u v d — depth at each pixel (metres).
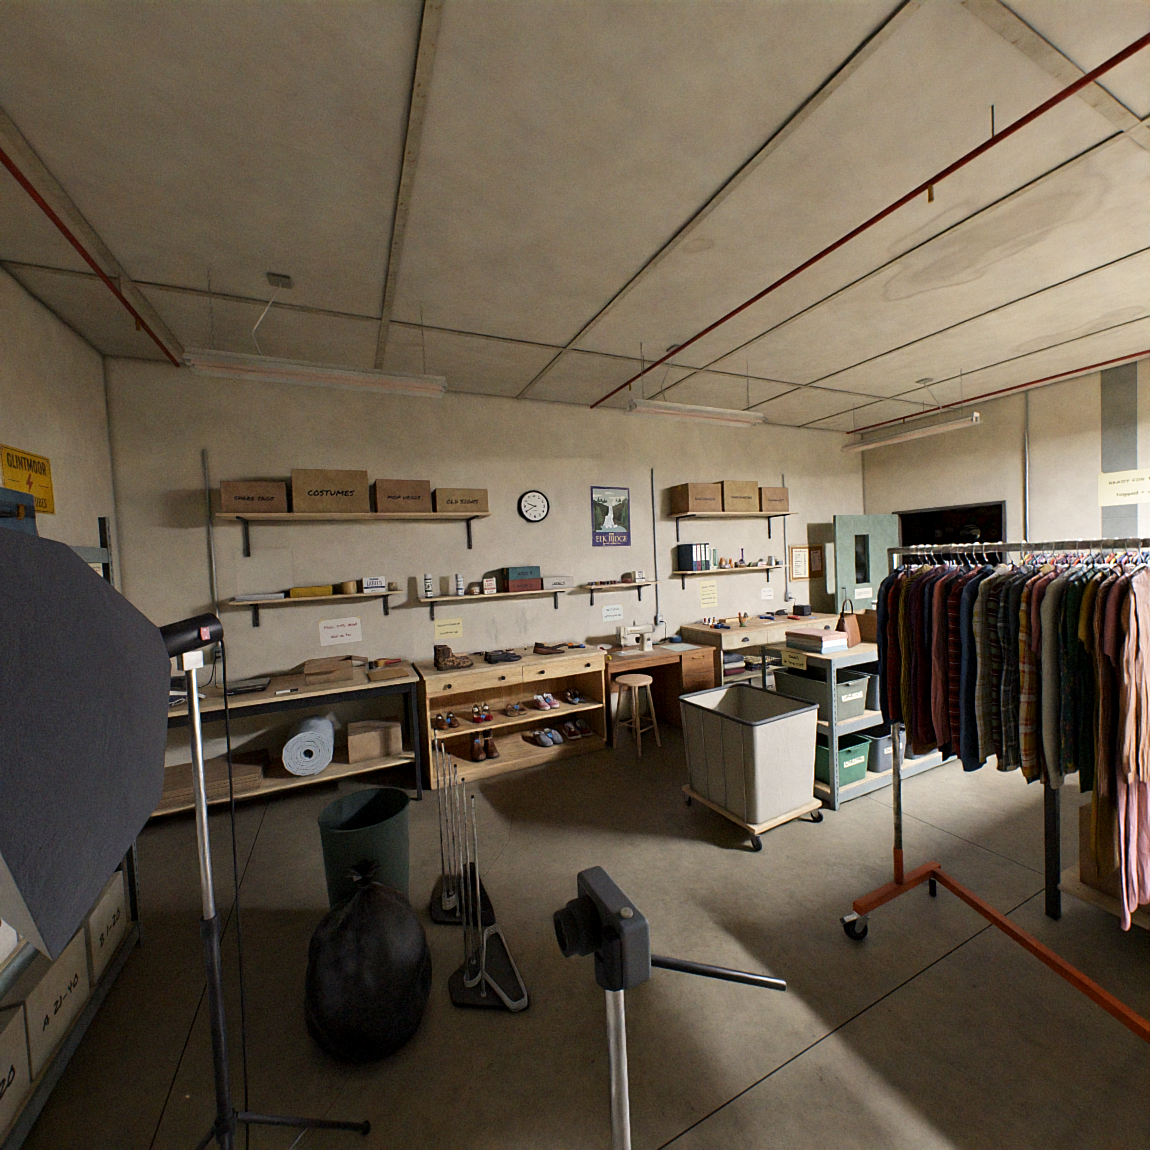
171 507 3.411
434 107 1.594
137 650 0.915
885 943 2.057
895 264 2.596
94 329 2.905
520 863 2.715
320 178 1.862
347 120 1.626
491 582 4.251
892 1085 1.517
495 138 1.722
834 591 6.369
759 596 5.803
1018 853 2.602
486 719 3.929
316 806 3.478
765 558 5.836
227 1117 1.116
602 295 2.790
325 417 3.812
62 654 0.765
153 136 1.652
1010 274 2.769
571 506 4.731
